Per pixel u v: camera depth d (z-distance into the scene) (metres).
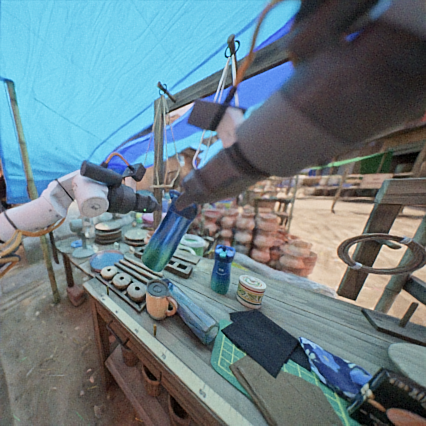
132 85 1.115
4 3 0.625
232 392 0.303
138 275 0.674
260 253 1.757
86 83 1.040
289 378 0.314
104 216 1.591
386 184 0.423
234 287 0.600
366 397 0.244
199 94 0.700
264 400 0.280
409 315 0.389
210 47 0.937
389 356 0.330
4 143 1.529
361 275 0.486
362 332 0.409
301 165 0.125
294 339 0.382
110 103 1.269
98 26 0.728
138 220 2.023
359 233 2.891
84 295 1.565
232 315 0.469
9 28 0.706
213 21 0.789
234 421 0.263
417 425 0.214
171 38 0.828
